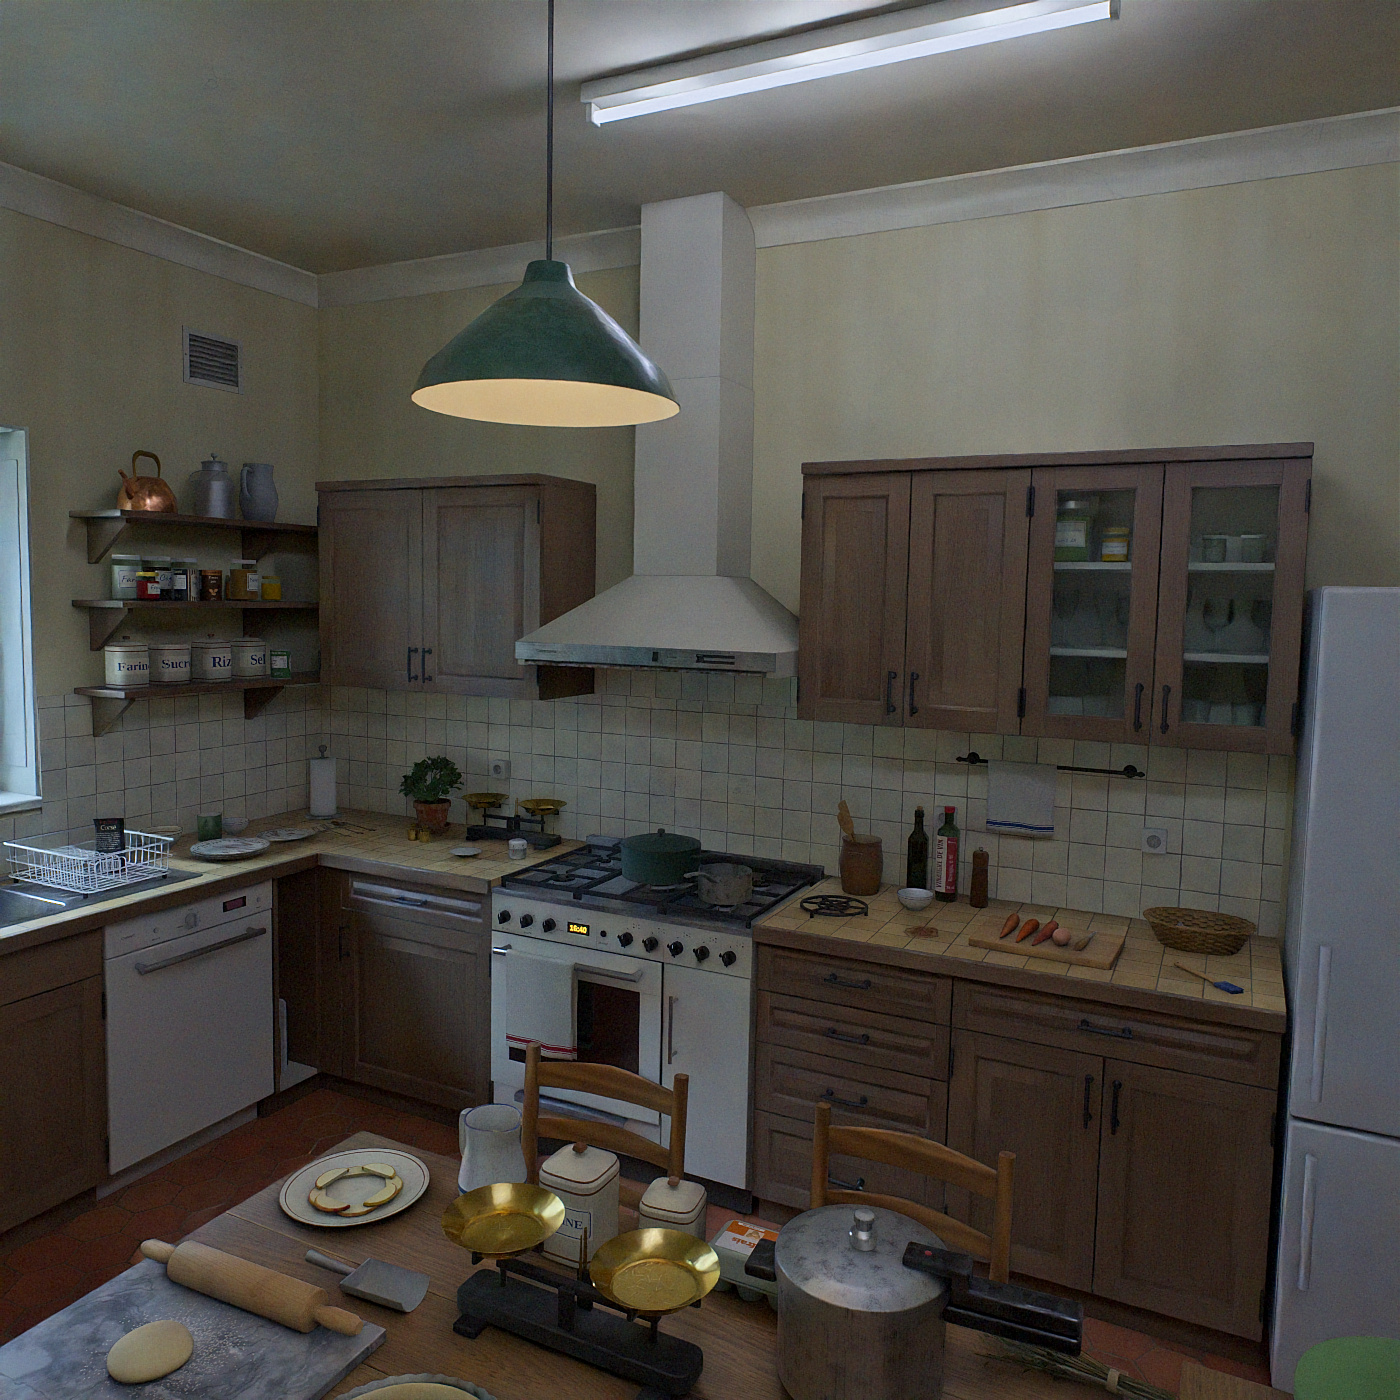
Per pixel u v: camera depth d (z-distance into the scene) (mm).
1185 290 2978
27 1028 2877
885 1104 2888
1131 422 3061
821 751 3535
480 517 3672
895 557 3034
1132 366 3050
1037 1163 2717
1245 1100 2493
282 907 3837
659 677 3788
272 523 3929
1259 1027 2441
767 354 3539
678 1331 1545
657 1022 3165
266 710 4264
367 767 4428
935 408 3305
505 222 3618
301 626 4412
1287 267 2866
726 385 3369
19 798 3424
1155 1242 2602
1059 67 2497
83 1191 3104
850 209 3339
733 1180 3091
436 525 3757
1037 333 3159
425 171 3190
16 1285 2785
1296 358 2870
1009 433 3212
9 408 3326
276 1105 3730
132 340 3679
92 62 2562
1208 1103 2529
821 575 3139
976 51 2431
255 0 2277
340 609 3983
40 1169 2925
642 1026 3189
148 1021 3198
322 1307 1498
